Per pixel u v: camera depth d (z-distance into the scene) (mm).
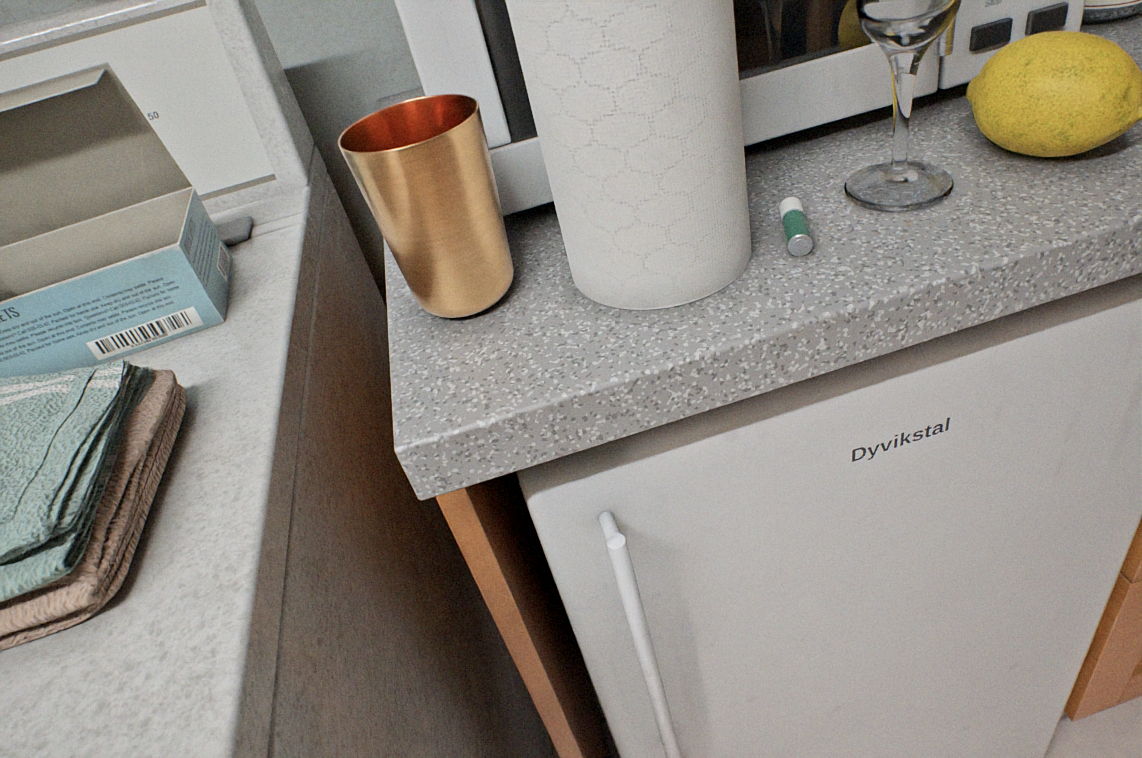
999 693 785
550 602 885
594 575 514
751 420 465
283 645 333
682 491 486
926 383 482
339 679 385
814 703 698
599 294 438
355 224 945
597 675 588
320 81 840
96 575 313
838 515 540
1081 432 552
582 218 408
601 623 547
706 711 658
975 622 682
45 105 467
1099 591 706
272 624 328
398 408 404
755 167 541
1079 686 881
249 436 402
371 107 869
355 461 545
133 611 322
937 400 494
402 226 408
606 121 362
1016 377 499
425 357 436
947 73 540
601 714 1204
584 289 449
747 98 516
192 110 636
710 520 509
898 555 588
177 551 345
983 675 750
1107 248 413
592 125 366
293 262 557
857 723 744
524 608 579
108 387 374
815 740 744
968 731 823
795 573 569
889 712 747
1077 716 911
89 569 312
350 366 619
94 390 371
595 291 439
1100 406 540
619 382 387
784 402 465
